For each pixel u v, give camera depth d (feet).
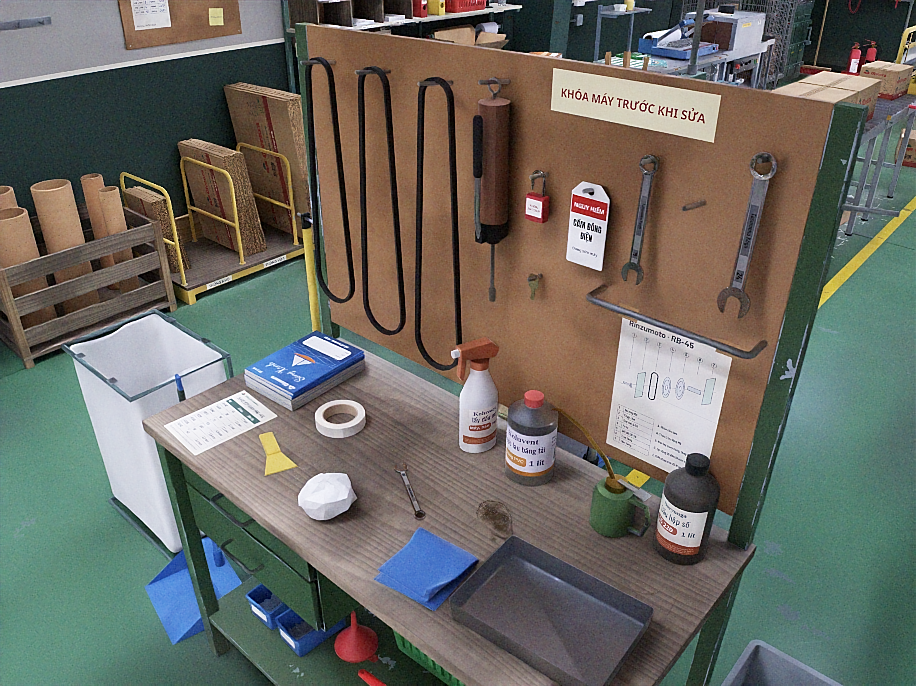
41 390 10.775
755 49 23.281
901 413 10.347
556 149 4.316
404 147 5.139
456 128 4.761
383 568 4.329
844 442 9.781
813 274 3.582
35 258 11.103
